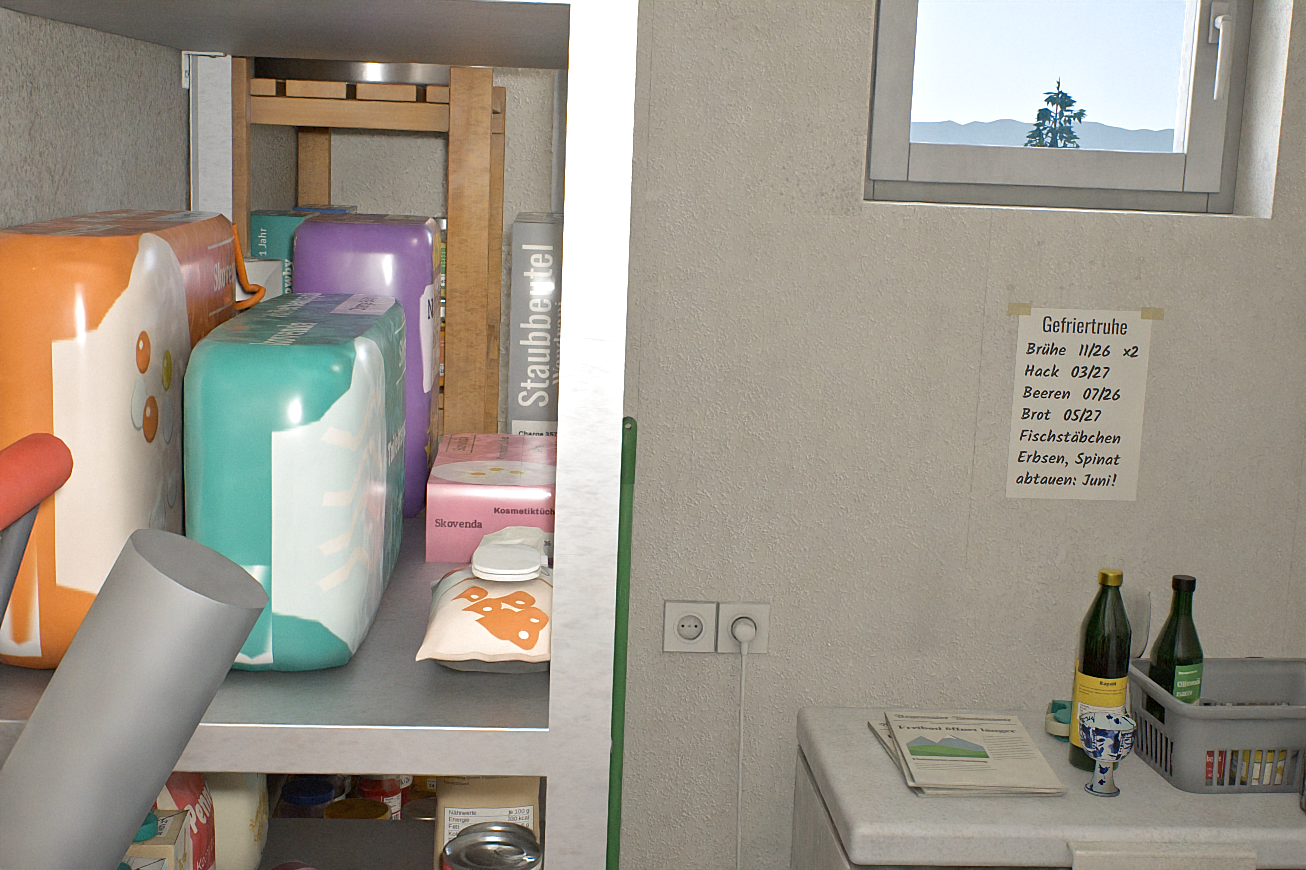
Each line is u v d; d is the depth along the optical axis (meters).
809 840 2.521
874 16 2.719
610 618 0.959
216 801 1.708
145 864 1.279
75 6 1.069
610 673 0.965
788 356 2.656
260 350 1.009
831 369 2.664
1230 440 2.725
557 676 0.963
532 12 0.960
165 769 0.306
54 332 0.977
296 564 1.014
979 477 2.709
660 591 2.709
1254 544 2.758
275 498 1.007
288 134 2.448
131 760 0.299
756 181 2.606
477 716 0.984
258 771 0.964
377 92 1.834
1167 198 2.800
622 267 0.925
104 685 0.295
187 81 1.704
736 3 2.558
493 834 1.337
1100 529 2.737
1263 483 2.741
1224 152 2.793
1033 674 2.773
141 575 0.294
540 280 1.557
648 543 2.694
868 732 2.557
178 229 1.124
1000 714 2.664
